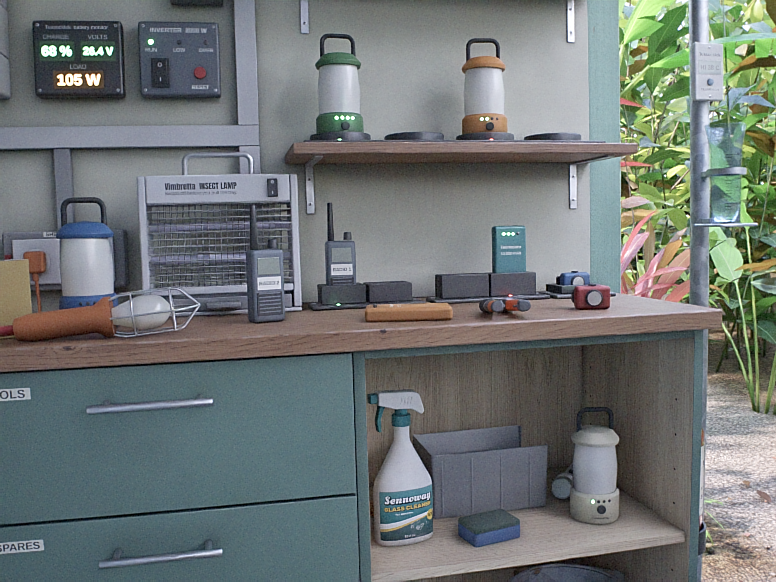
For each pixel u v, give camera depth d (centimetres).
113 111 138.3
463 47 151.7
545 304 134.2
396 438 125.7
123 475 102.7
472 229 155.3
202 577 106.3
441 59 151.0
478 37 152.2
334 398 108.3
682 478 127.3
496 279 143.3
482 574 162.8
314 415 107.8
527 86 155.4
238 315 129.5
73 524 101.8
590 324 114.4
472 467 136.8
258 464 106.7
